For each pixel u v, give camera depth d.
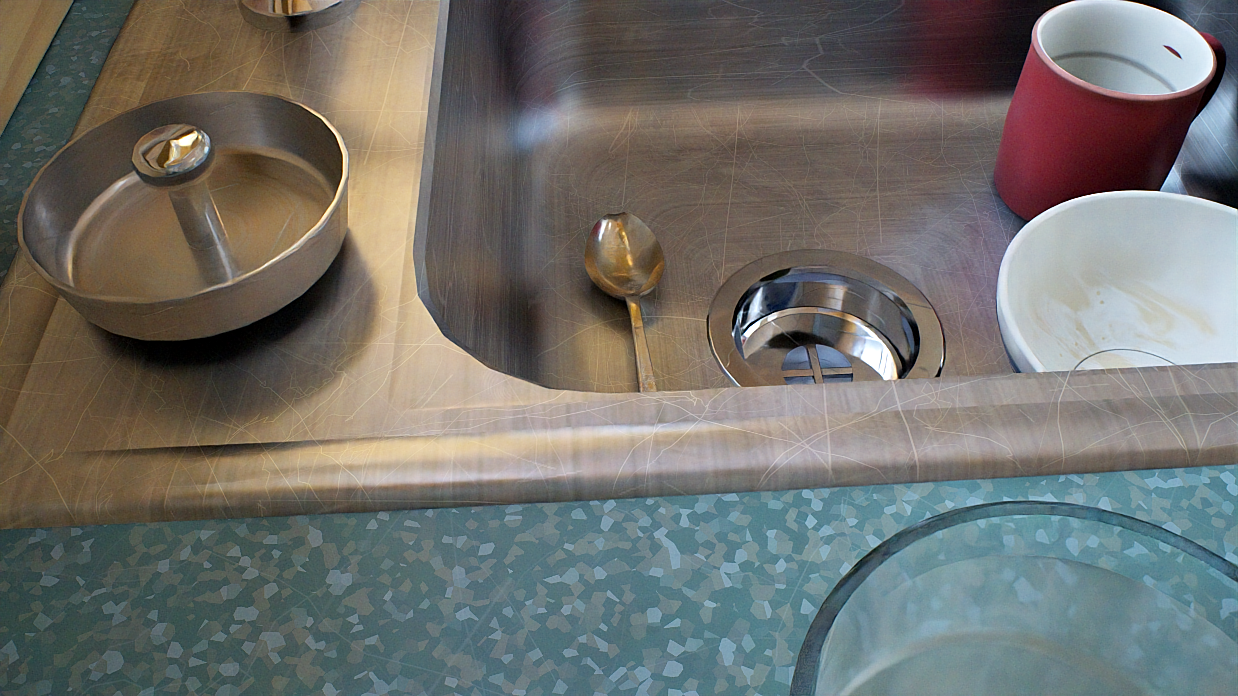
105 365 0.251
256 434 0.237
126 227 0.274
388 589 0.213
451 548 0.219
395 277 0.269
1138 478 0.227
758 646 0.204
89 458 0.232
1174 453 0.228
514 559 0.217
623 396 0.242
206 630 0.208
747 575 0.214
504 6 0.536
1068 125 0.503
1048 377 0.243
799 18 0.586
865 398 0.240
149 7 0.354
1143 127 0.490
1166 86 0.535
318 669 0.202
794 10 0.582
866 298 0.543
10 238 0.285
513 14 0.547
